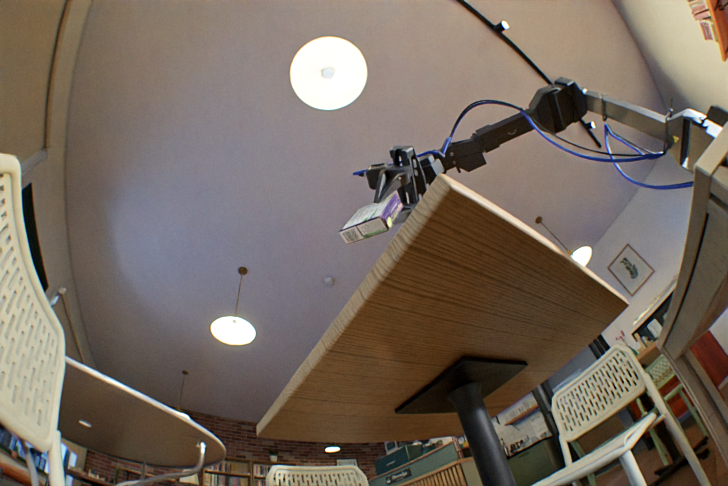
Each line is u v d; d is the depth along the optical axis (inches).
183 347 142.90
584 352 219.77
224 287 121.76
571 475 19.09
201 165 88.42
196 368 156.73
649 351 42.85
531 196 119.96
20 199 8.47
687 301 8.34
